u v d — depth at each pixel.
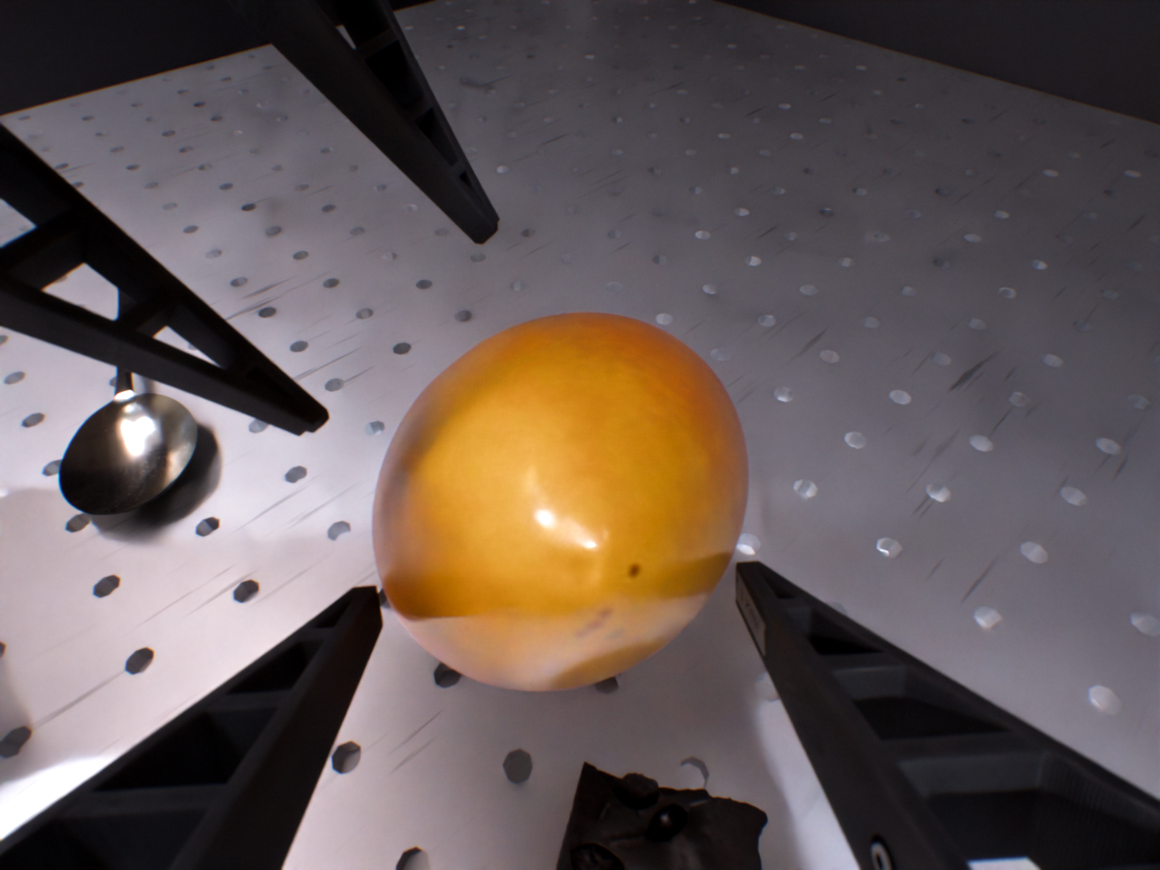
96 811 0.061
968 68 0.718
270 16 0.134
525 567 0.070
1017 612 0.295
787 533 0.324
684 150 0.604
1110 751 0.255
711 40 0.800
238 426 0.379
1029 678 0.275
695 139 0.619
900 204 0.533
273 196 0.559
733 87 0.701
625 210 0.534
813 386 0.394
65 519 0.337
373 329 0.437
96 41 0.701
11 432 0.379
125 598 0.307
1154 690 0.271
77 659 0.287
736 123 0.641
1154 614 0.293
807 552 0.317
